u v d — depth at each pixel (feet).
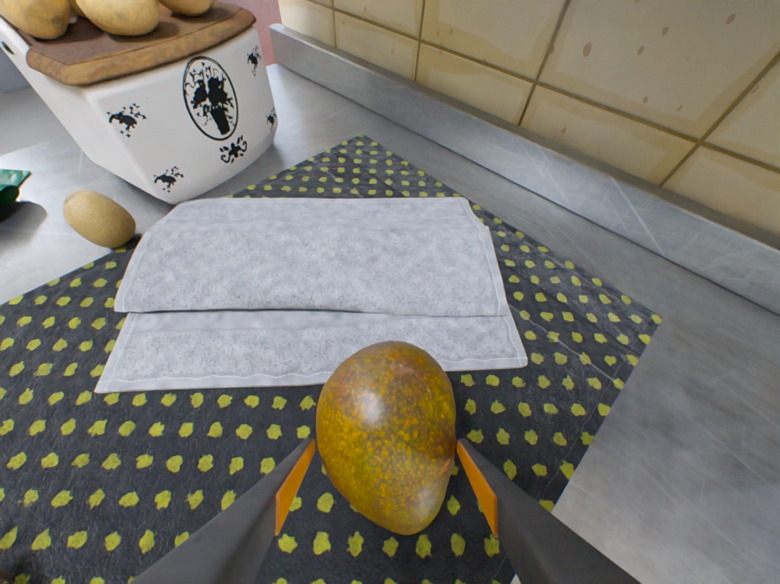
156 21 0.790
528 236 1.013
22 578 0.518
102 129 0.824
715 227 0.863
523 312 0.848
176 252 0.843
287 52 1.611
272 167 1.192
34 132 6.161
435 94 1.225
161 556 0.539
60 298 0.821
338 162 1.203
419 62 1.301
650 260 0.990
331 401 0.466
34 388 0.691
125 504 0.578
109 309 0.808
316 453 0.637
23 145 5.908
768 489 0.642
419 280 0.821
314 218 0.936
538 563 0.248
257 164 1.200
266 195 1.081
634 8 0.816
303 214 0.975
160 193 0.977
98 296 0.829
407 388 0.453
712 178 0.906
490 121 1.122
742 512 0.618
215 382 0.699
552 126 1.107
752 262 0.854
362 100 1.459
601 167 0.985
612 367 0.767
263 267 0.828
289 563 0.540
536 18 0.962
